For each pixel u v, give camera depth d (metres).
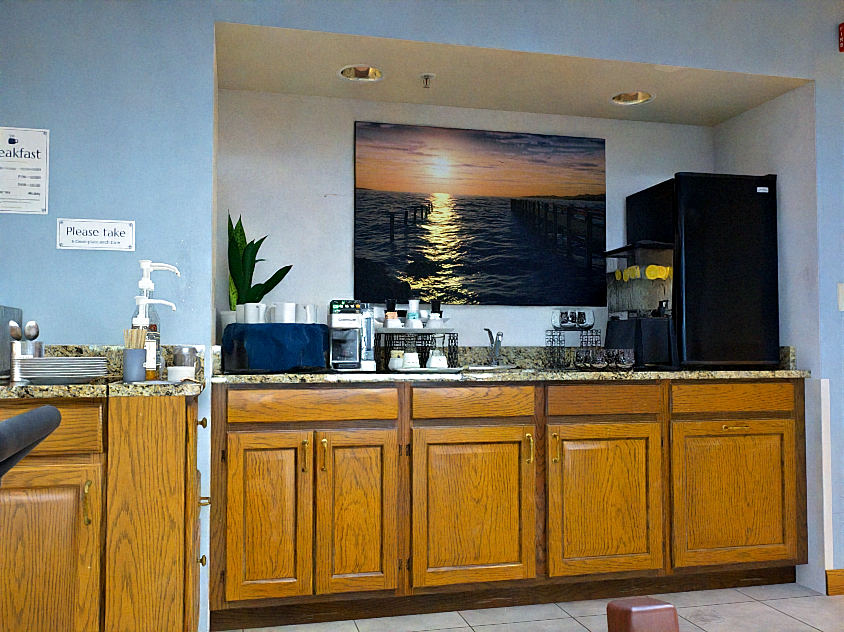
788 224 3.371
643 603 0.379
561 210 3.652
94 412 1.926
